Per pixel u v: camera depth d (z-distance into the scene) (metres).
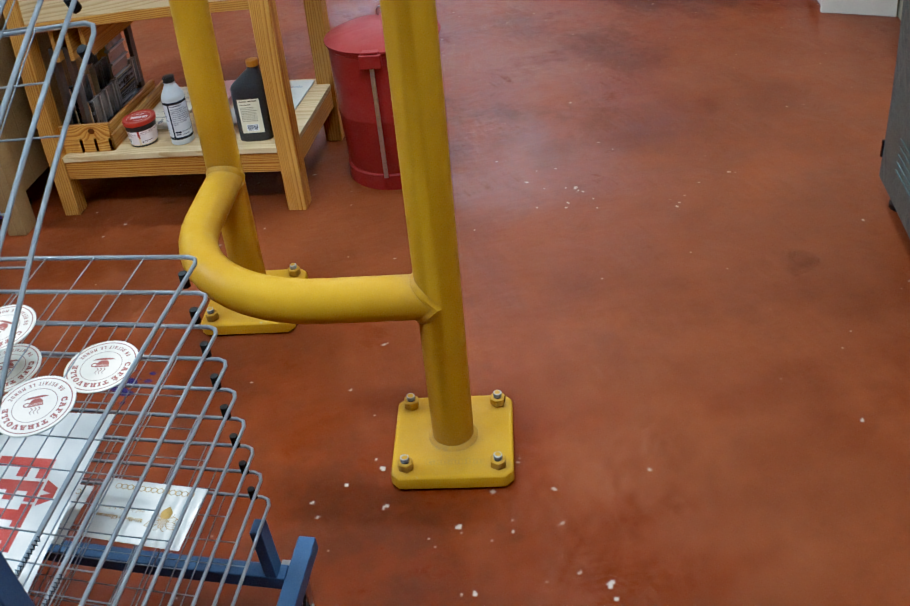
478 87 3.183
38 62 2.442
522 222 2.437
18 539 0.979
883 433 1.701
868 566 1.458
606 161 2.670
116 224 2.648
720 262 2.212
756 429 1.752
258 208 2.632
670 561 1.524
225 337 2.150
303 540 1.462
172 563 1.440
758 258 2.212
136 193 2.794
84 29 2.381
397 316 1.566
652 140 2.755
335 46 2.431
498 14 3.801
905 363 1.854
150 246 2.523
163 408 1.964
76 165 2.619
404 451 1.752
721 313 2.053
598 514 1.626
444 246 1.484
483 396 1.859
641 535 1.577
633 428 1.791
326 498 1.717
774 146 2.670
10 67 2.534
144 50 3.920
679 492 1.646
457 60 3.408
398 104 1.344
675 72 3.164
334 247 2.422
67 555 0.817
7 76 2.523
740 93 2.989
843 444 1.692
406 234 2.441
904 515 1.533
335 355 2.059
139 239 2.561
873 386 1.810
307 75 3.432
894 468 1.625
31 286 2.421
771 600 1.433
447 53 3.477
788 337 1.963
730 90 3.013
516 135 2.854
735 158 2.627
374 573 1.566
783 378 1.860
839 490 1.602
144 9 2.287
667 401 1.842
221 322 2.143
